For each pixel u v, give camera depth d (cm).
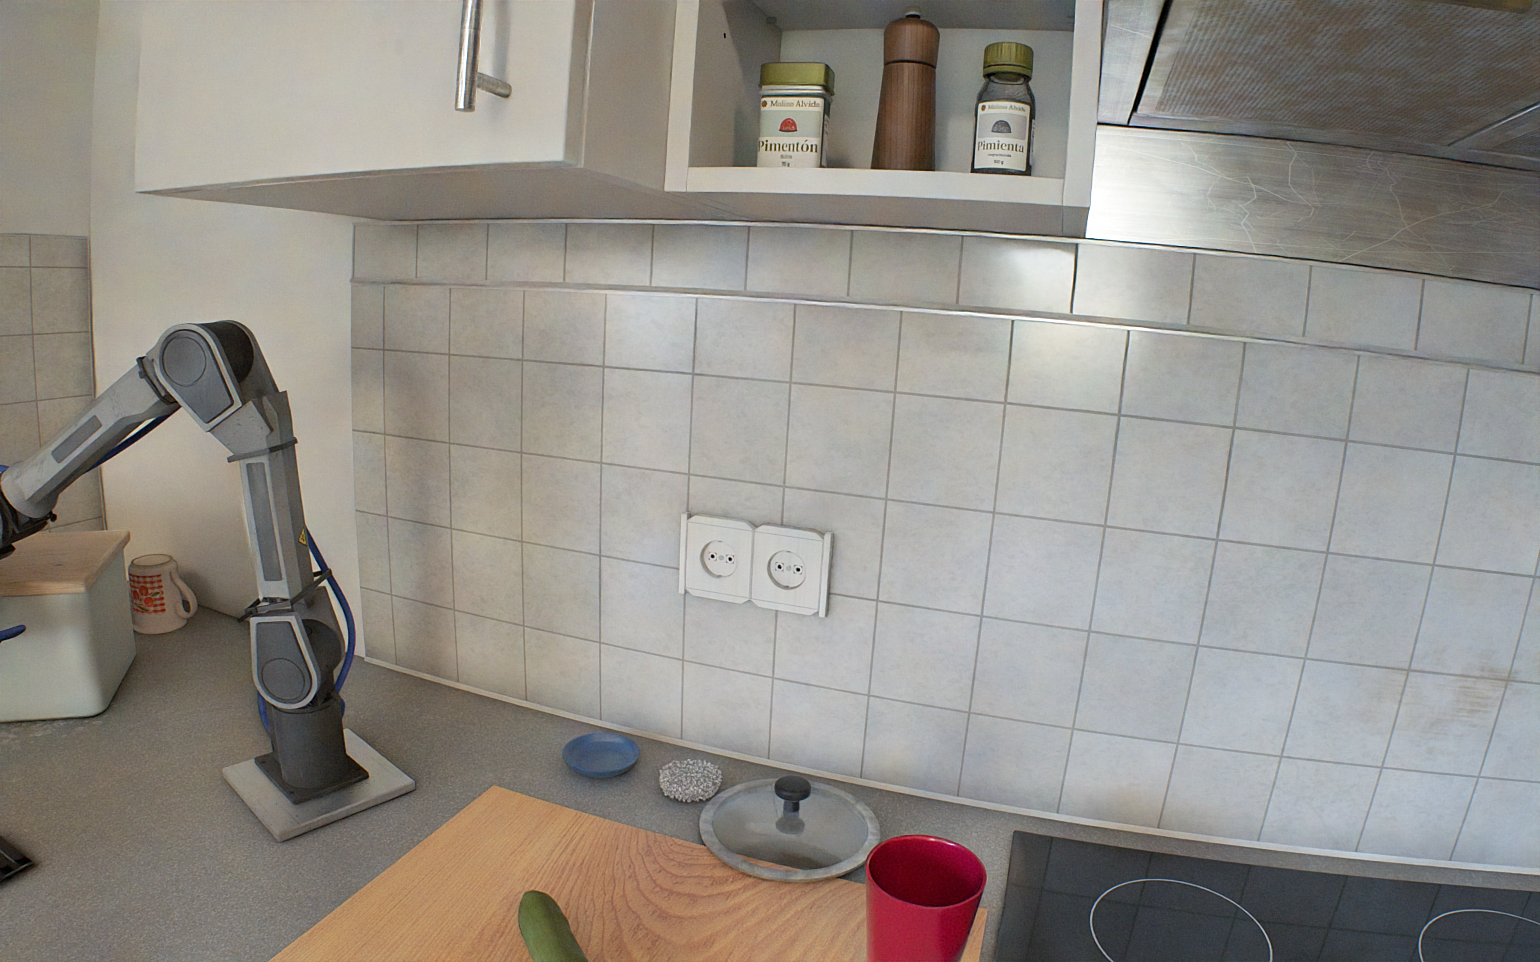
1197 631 73.2
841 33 72.4
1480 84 43.1
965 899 58.3
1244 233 67.2
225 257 100.4
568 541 90.1
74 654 75.5
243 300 100.4
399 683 97.2
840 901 66.0
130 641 90.9
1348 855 71.7
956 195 54.7
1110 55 50.4
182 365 60.9
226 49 54.7
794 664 84.9
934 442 77.3
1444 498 65.2
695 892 65.8
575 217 83.2
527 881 64.7
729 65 63.9
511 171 52.0
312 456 100.6
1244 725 73.2
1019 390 74.4
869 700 83.2
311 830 66.9
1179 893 66.9
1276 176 65.6
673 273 81.7
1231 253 67.3
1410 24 37.0
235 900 56.3
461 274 88.7
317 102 52.7
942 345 75.7
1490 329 61.9
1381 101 50.5
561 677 93.4
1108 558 74.5
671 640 88.4
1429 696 67.8
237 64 54.5
